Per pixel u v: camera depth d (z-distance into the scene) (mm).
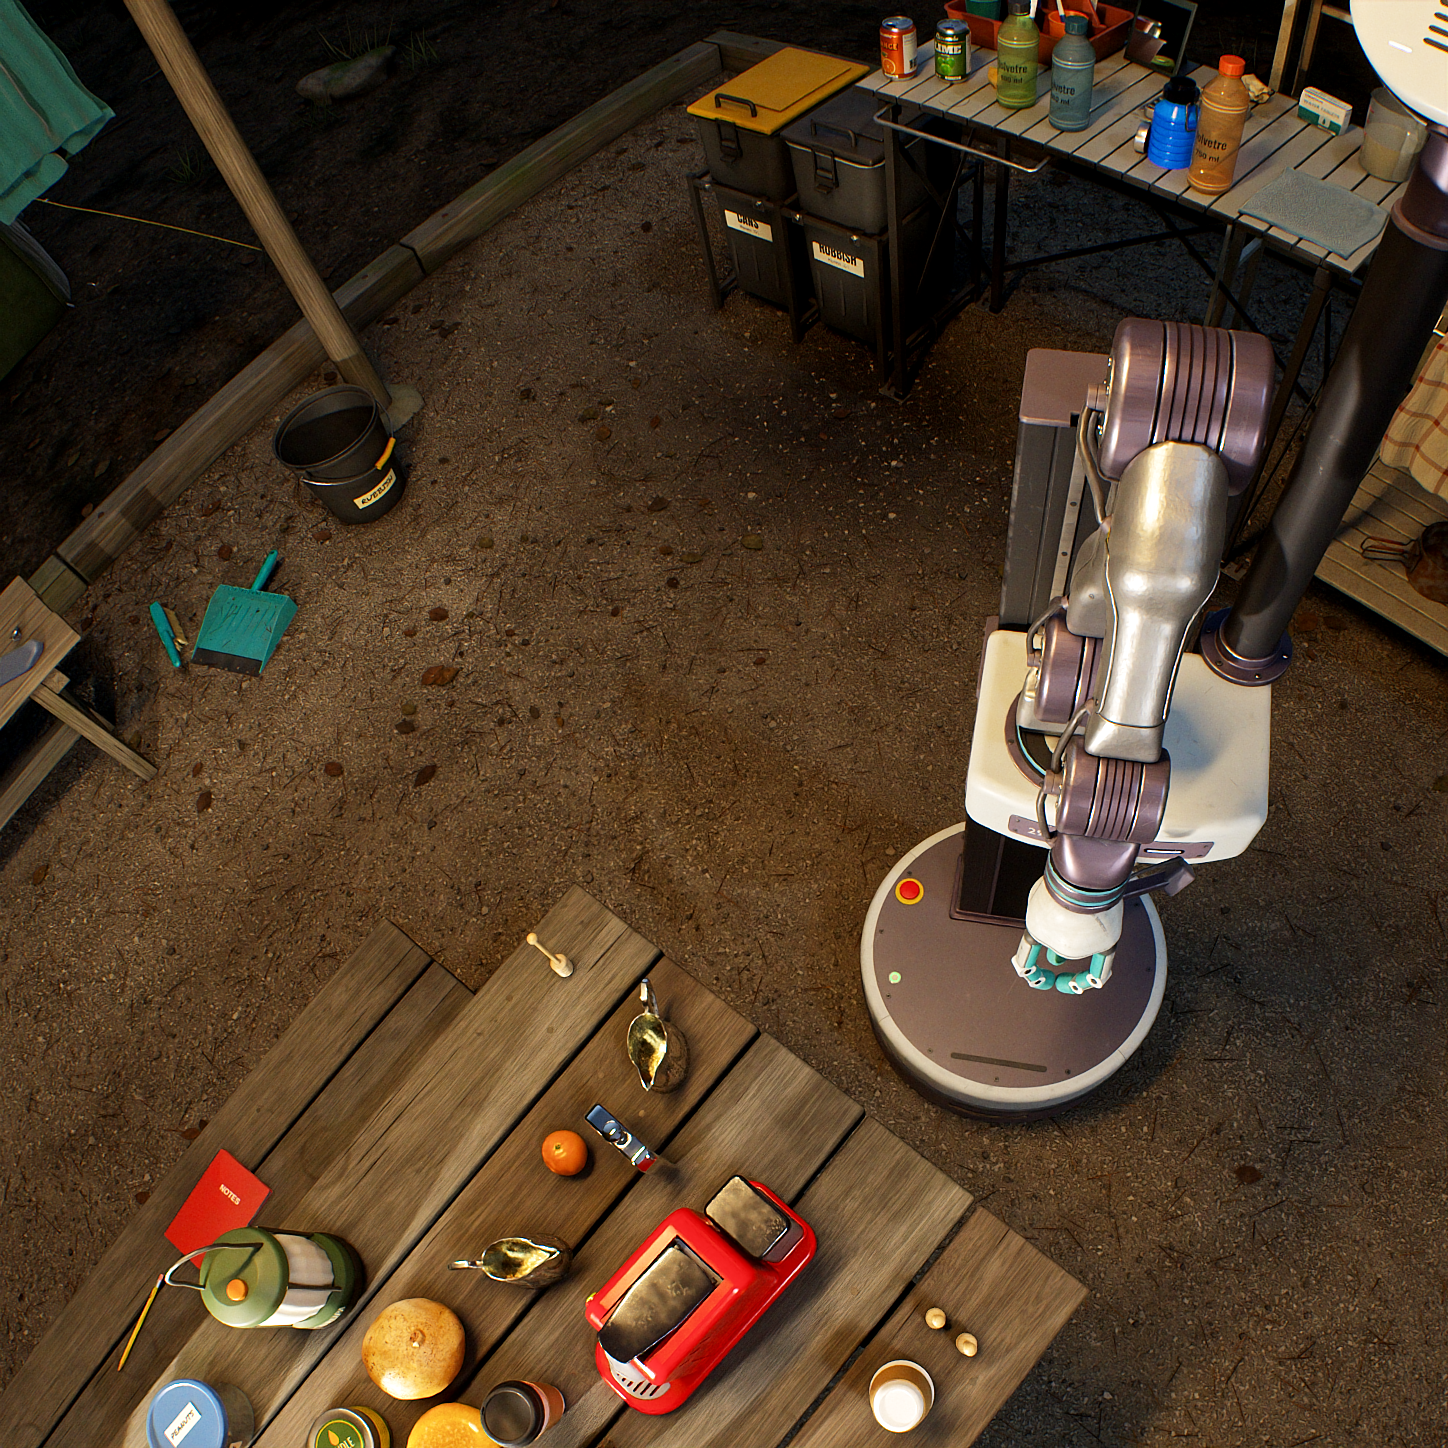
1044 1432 1661
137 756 2161
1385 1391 1613
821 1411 1005
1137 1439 1641
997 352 2318
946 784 2003
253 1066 1998
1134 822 602
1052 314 2341
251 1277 927
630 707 2130
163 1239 1454
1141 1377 1668
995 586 2121
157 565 2439
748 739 2078
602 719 2129
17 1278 1924
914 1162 1064
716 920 1974
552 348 2485
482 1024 1158
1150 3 1385
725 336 2425
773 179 1982
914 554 2165
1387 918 1835
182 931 2107
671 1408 1003
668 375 2404
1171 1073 1802
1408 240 468
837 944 1935
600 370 2437
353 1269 1067
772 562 2198
